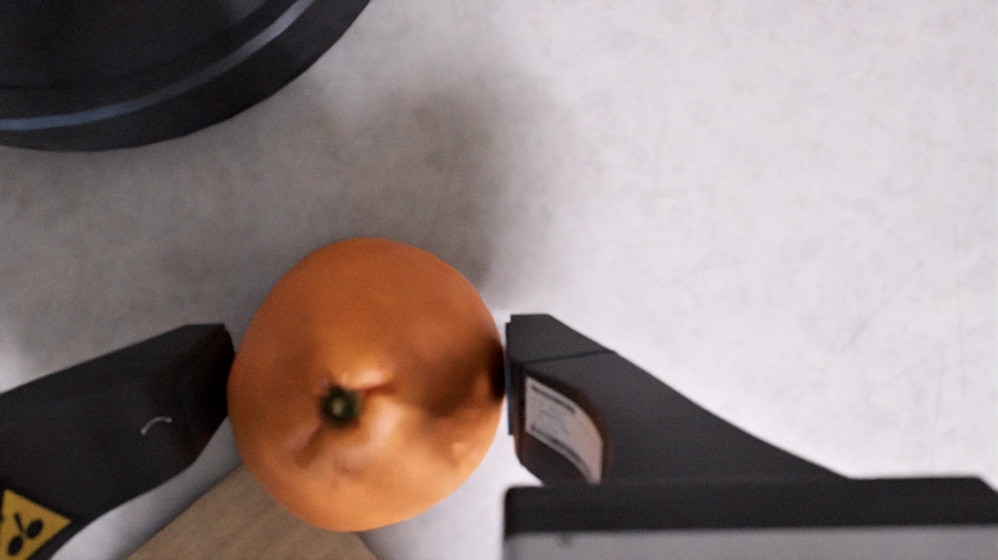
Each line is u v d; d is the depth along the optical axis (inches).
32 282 5.52
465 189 5.67
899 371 5.77
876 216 5.80
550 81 5.72
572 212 5.70
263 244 5.59
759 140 5.78
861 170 5.80
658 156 5.74
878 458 5.74
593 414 3.13
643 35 5.76
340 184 5.63
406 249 4.46
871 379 5.76
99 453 3.61
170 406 3.88
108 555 5.48
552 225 5.69
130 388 3.64
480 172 5.68
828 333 5.75
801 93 5.80
